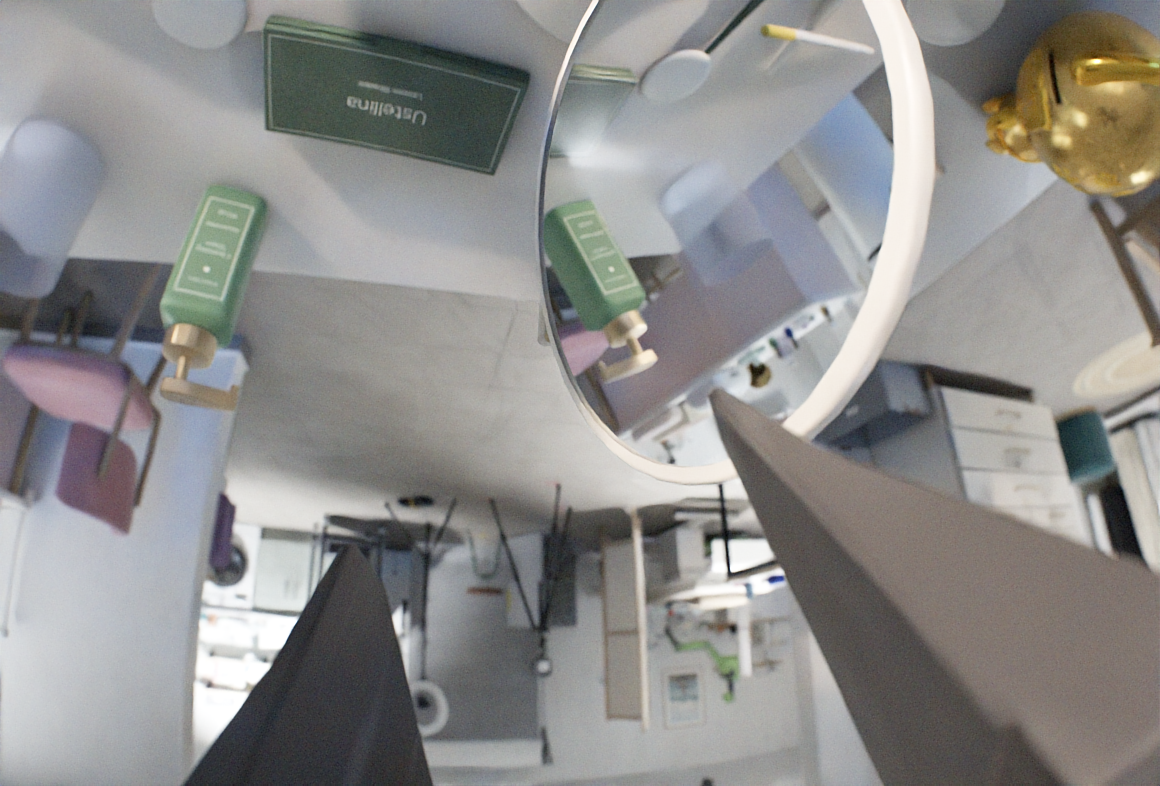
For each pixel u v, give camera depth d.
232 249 0.332
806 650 2.125
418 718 5.007
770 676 6.481
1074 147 0.217
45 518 1.438
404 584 5.731
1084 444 2.747
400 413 2.623
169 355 0.311
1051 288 1.722
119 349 1.268
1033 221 1.410
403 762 0.083
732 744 6.006
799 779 4.657
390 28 0.257
